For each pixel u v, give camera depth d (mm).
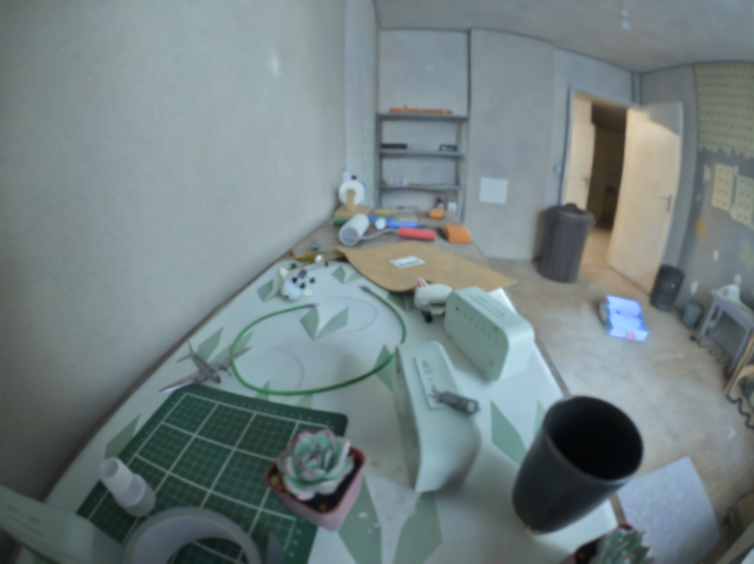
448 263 696
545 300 2222
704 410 871
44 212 169
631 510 604
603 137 5659
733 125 877
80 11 108
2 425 91
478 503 190
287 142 755
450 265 684
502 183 2843
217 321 449
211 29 353
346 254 695
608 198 6262
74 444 187
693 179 1623
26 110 108
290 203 824
